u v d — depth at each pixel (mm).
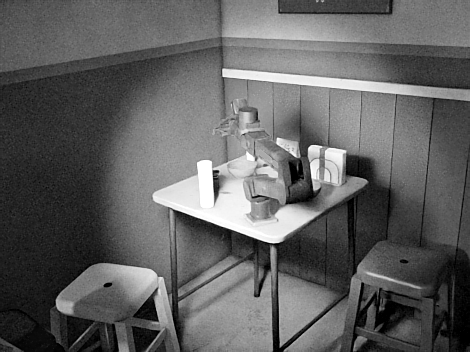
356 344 2200
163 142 2371
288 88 2392
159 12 2207
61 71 1893
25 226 1897
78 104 1976
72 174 2015
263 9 2359
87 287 1856
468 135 1961
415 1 1943
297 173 1417
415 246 2041
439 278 1836
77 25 1910
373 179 2265
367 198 2312
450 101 1964
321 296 2540
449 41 1913
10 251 1869
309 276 2660
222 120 1729
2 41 1703
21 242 1897
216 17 2493
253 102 2541
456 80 1938
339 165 1919
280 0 2278
